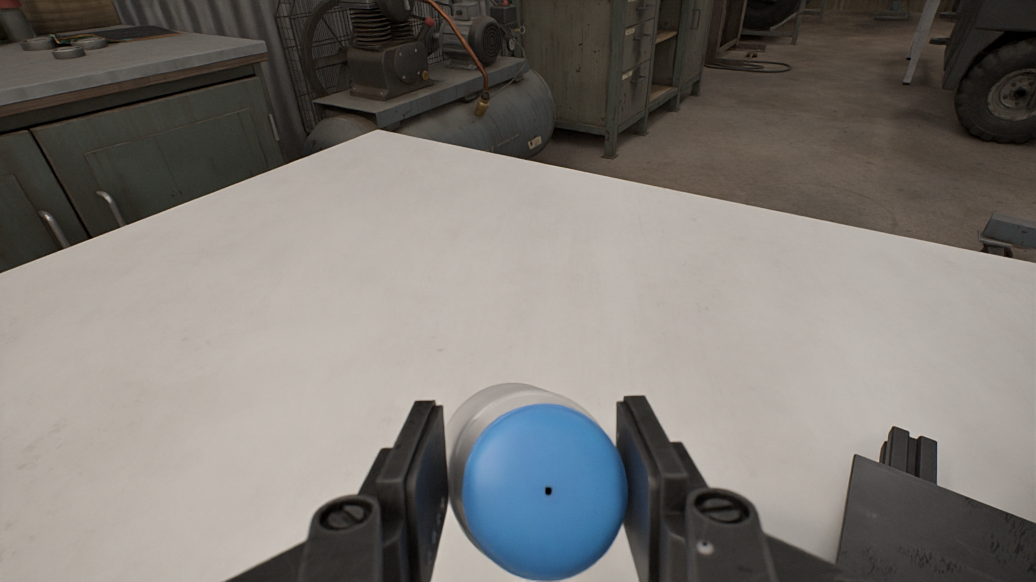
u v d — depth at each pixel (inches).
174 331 24.31
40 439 19.27
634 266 27.49
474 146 77.78
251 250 30.40
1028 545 13.37
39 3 52.38
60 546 15.81
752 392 19.88
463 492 4.71
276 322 24.59
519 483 4.62
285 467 17.83
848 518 14.11
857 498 14.58
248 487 17.24
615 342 22.54
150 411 20.21
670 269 27.13
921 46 149.84
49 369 22.44
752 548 3.30
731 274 26.54
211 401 20.52
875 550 13.38
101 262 29.86
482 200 34.92
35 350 23.54
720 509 3.77
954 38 118.56
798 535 15.24
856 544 13.52
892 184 99.64
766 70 174.70
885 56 187.79
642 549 4.34
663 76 141.31
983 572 12.86
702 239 29.57
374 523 3.65
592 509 4.62
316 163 41.76
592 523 4.59
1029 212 88.55
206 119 43.68
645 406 5.09
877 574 12.90
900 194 96.00
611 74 107.00
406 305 25.34
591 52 108.26
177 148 42.38
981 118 113.41
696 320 23.58
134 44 46.26
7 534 16.21
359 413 19.71
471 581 14.48
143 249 30.96
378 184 37.79
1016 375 20.14
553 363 21.59
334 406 20.06
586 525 4.58
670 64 138.84
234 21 72.19
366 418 19.50
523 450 4.70
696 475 4.48
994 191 95.55
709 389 20.08
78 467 18.17
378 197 35.92
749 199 96.63
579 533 4.56
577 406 5.93
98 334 24.34
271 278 27.81
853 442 17.84
